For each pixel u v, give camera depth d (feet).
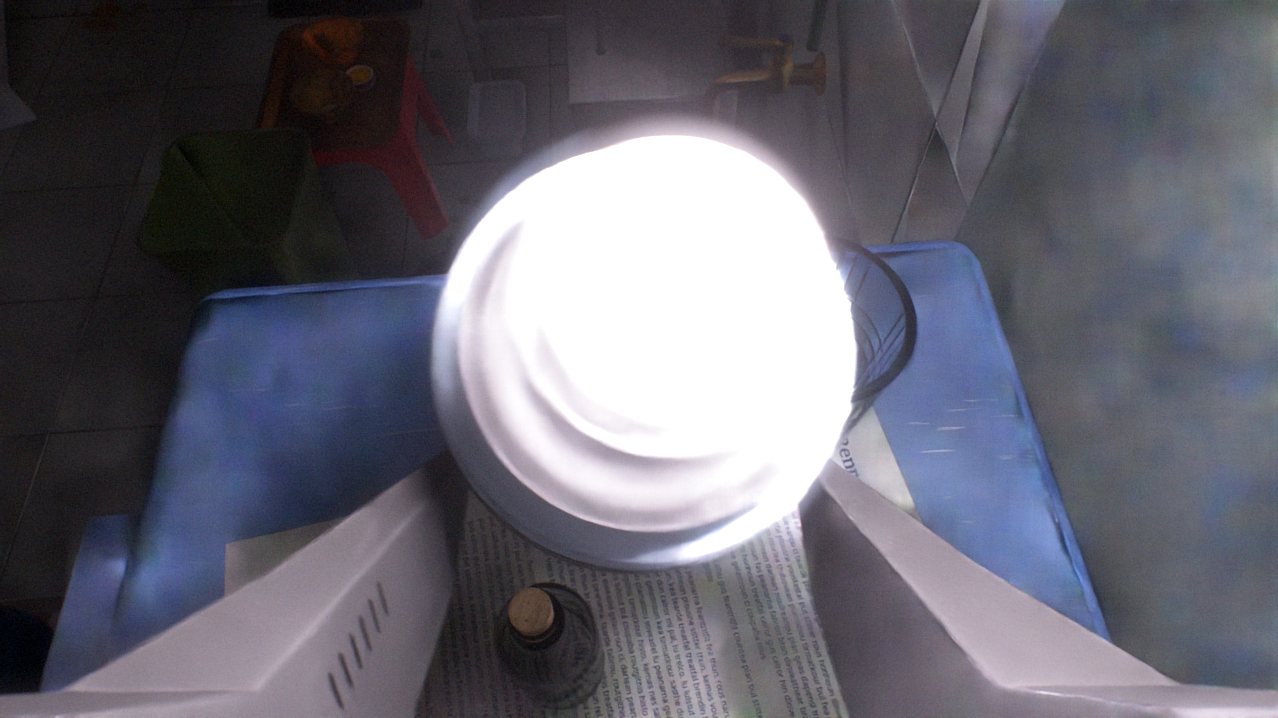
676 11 5.117
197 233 4.527
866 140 3.009
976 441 1.392
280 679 0.239
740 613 1.248
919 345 1.492
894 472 1.362
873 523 0.329
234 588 1.279
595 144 5.007
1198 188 1.289
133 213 5.684
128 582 1.300
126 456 4.734
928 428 1.406
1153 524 1.465
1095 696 0.199
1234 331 1.234
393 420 1.429
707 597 1.261
